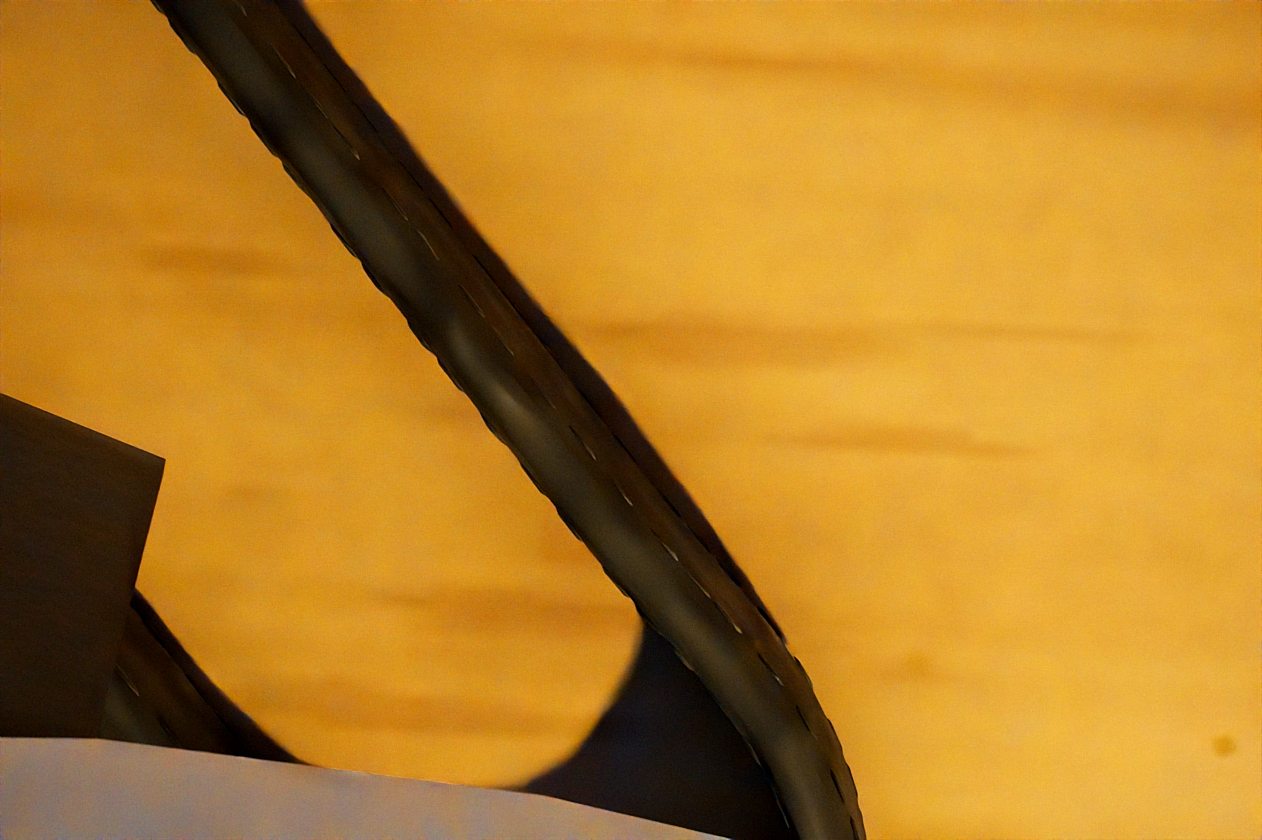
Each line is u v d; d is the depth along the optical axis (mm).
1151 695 154
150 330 152
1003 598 153
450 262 143
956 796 156
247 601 155
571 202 149
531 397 142
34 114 149
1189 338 150
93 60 149
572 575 154
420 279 141
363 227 140
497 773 157
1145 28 146
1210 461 151
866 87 147
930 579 153
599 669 155
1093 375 150
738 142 148
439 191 150
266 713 157
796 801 146
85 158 150
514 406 142
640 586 144
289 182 150
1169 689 154
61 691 62
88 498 67
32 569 64
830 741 150
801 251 150
